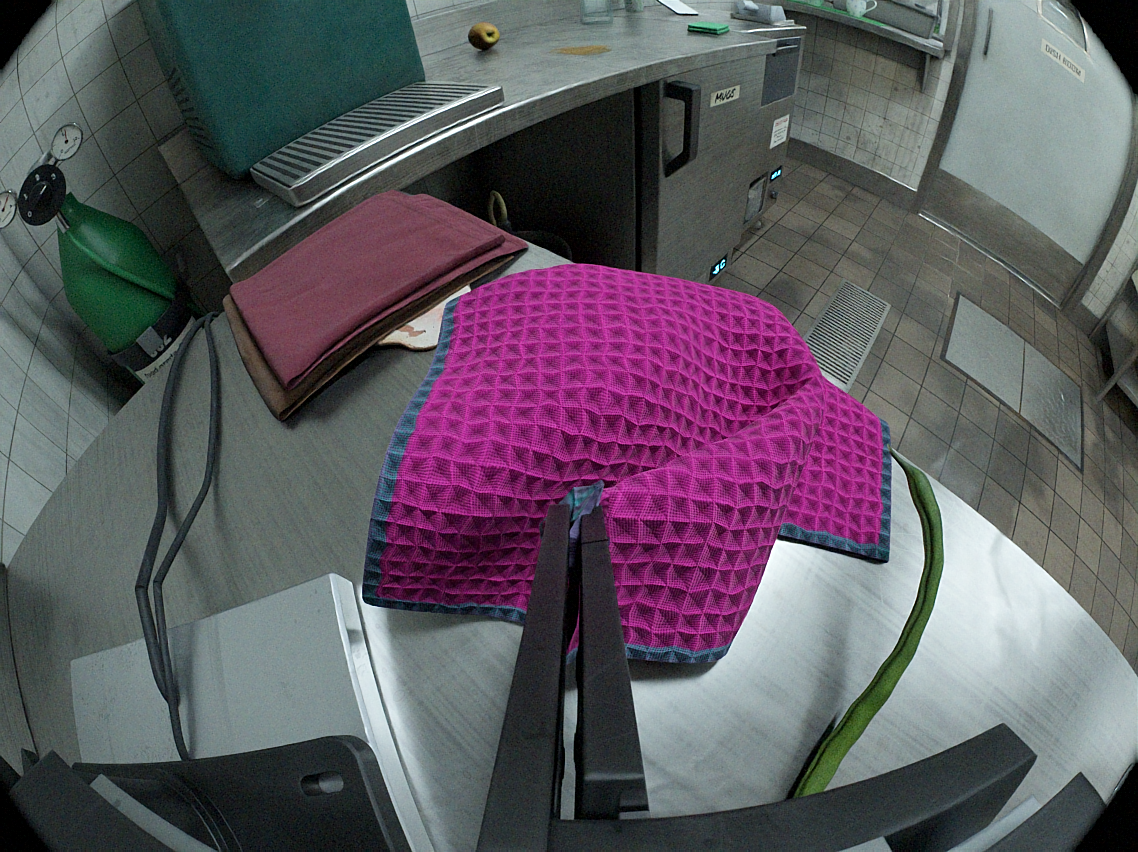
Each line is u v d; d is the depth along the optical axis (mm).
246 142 379
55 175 244
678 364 141
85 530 175
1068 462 857
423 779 112
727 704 117
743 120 814
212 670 119
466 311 155
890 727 102
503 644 136
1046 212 1053
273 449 190
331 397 203
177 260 600
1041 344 1120
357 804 89
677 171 756
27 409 300
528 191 1011
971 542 129
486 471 118
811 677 117
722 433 152
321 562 157
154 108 441
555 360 134
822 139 1715
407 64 459
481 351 143
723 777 105
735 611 117
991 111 991
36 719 100
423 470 116
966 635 111
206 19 242
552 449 123
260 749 104
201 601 149
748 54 643
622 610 112
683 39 627
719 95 699
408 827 94
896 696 107
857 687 112
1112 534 682
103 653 119
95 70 291
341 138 372
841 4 1211
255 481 181
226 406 211
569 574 89
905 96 1244
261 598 134
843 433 159
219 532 168
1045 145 864
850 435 158
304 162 350
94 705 104
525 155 921
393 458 116
